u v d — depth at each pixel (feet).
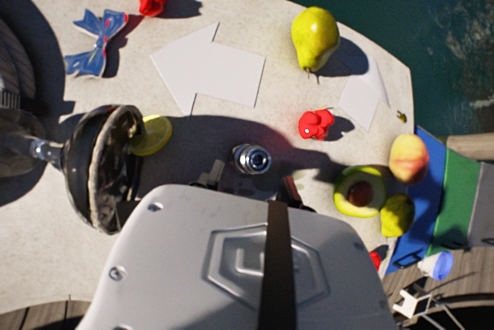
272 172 0.927
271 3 0.876
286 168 0.947
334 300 0.181
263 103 0.901
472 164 2.339
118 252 0.181
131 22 0.711
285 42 0.908
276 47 0.899
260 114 0.901
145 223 0.231
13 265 0.637
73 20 0.631
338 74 0.992
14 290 0.646
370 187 0.874
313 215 0.333
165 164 0.816
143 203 0.266
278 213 0.303
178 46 0.786
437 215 2.104
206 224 0.254
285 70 0.917
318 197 1.001
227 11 0.826
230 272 0.198
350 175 0.878
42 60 0.613
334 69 0.984
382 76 1.082
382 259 1.185
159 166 0.810
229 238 0.243
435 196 1.965
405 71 1.156
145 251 0.192
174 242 0.214
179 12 0.770
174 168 0.826
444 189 2.063
